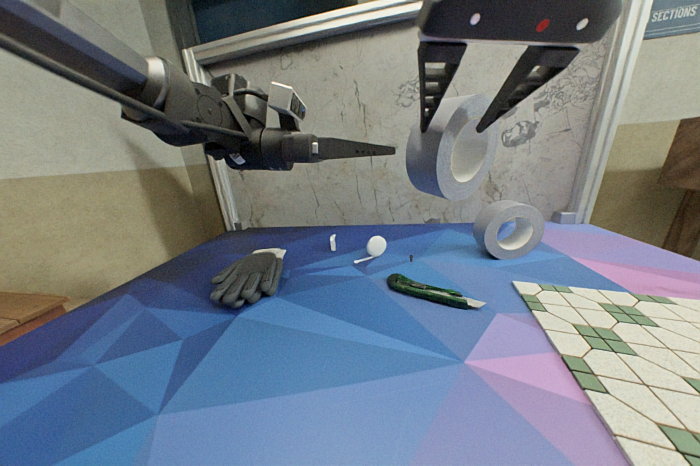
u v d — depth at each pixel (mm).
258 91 274
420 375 242
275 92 224
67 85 819
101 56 133
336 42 622
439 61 169
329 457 180
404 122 658
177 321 365
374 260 522
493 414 198
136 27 1059
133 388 252
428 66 599
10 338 408
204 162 1302
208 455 187
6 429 216
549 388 214
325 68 650
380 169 719
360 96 658
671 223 854
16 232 697
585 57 526
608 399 194
